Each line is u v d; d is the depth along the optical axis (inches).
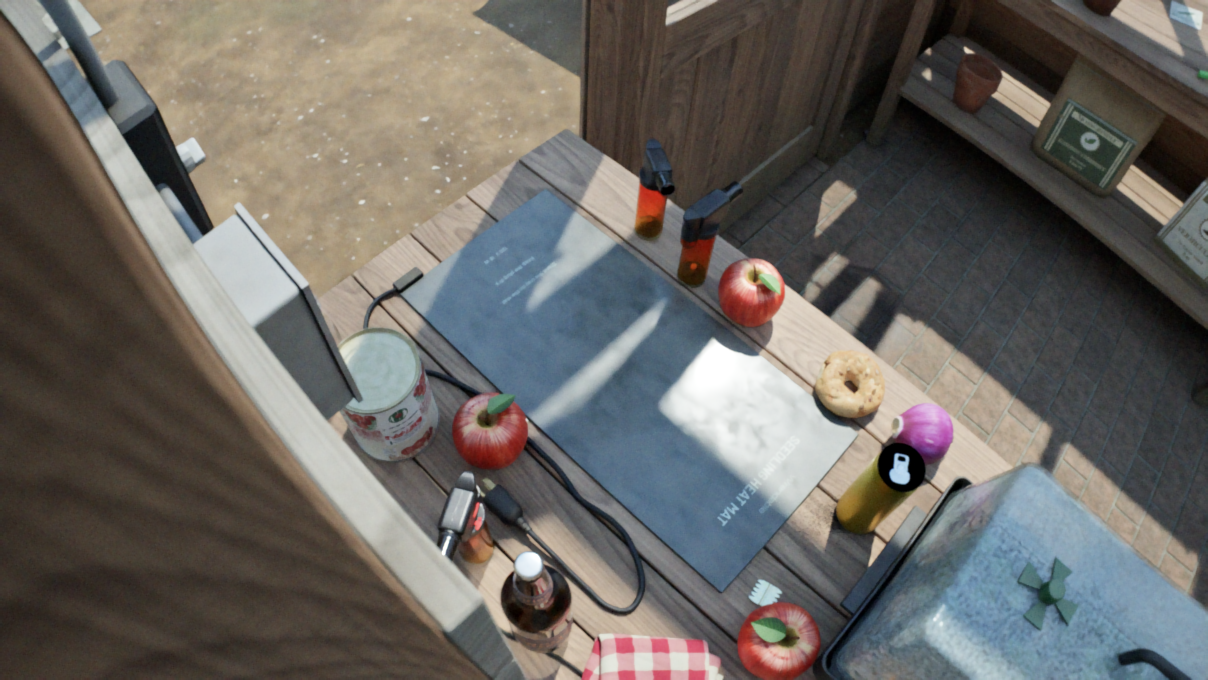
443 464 31.22
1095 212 72.40
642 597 28.46
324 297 35.49
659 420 32.65
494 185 39.85
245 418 3.46
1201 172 76.72
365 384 28.00
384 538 9.38
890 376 34.57
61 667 3.24
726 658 27.37
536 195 39.33
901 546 27.78
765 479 31.35
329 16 101.06
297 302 15.19
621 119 47.71
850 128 91.15
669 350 34.57
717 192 32.89
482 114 88.88
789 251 79.17
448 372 33.69
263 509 4.04
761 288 33.57
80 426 2.54
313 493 4.47
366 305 35.35
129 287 2.40
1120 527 62.73
